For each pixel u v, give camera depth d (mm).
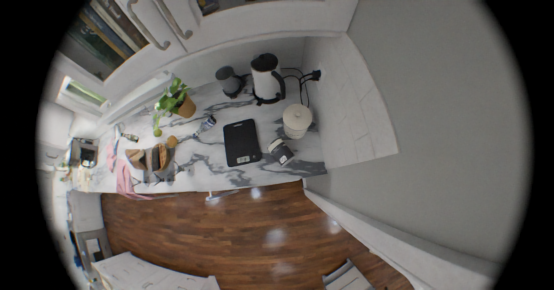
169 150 645
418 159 150
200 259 1291
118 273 536
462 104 67
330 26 226
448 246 75
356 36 220
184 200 1448
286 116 523
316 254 1336
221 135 661
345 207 446
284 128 591
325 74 425
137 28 108
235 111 686
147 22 109
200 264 1273
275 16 196
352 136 344
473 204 55
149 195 725
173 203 1434
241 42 262
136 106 650
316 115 646
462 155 76
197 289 896
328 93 448
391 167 216
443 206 100
